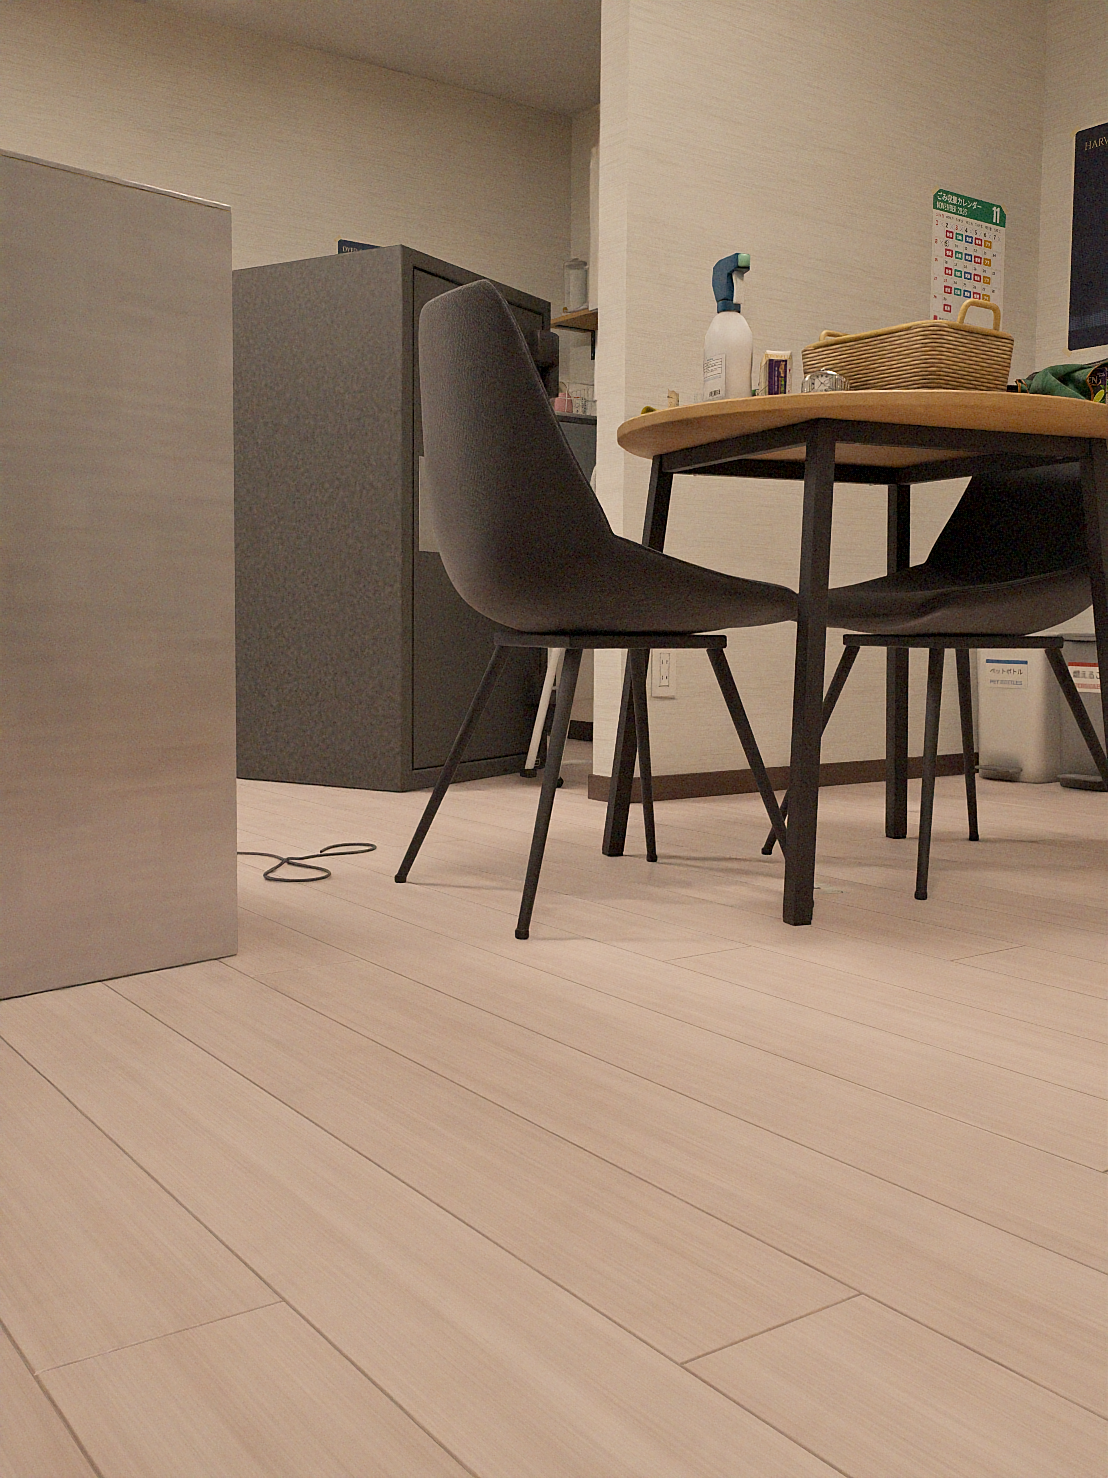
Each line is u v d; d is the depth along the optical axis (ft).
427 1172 3.464
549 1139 3.692
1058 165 12.636
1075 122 12.482
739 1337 2.680
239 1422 2.382
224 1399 2.452
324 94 16.413
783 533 11.221
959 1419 2.410
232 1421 2.385
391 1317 2.744
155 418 5.251
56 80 14.677
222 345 5.434
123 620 5.208
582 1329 2.704
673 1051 4.455
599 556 6.041
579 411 17.365
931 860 8.078
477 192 17.690
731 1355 2.614
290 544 11.351
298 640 11.372
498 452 6.121
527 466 6.054
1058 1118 3.882
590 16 15.352
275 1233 3.113
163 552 5.308
